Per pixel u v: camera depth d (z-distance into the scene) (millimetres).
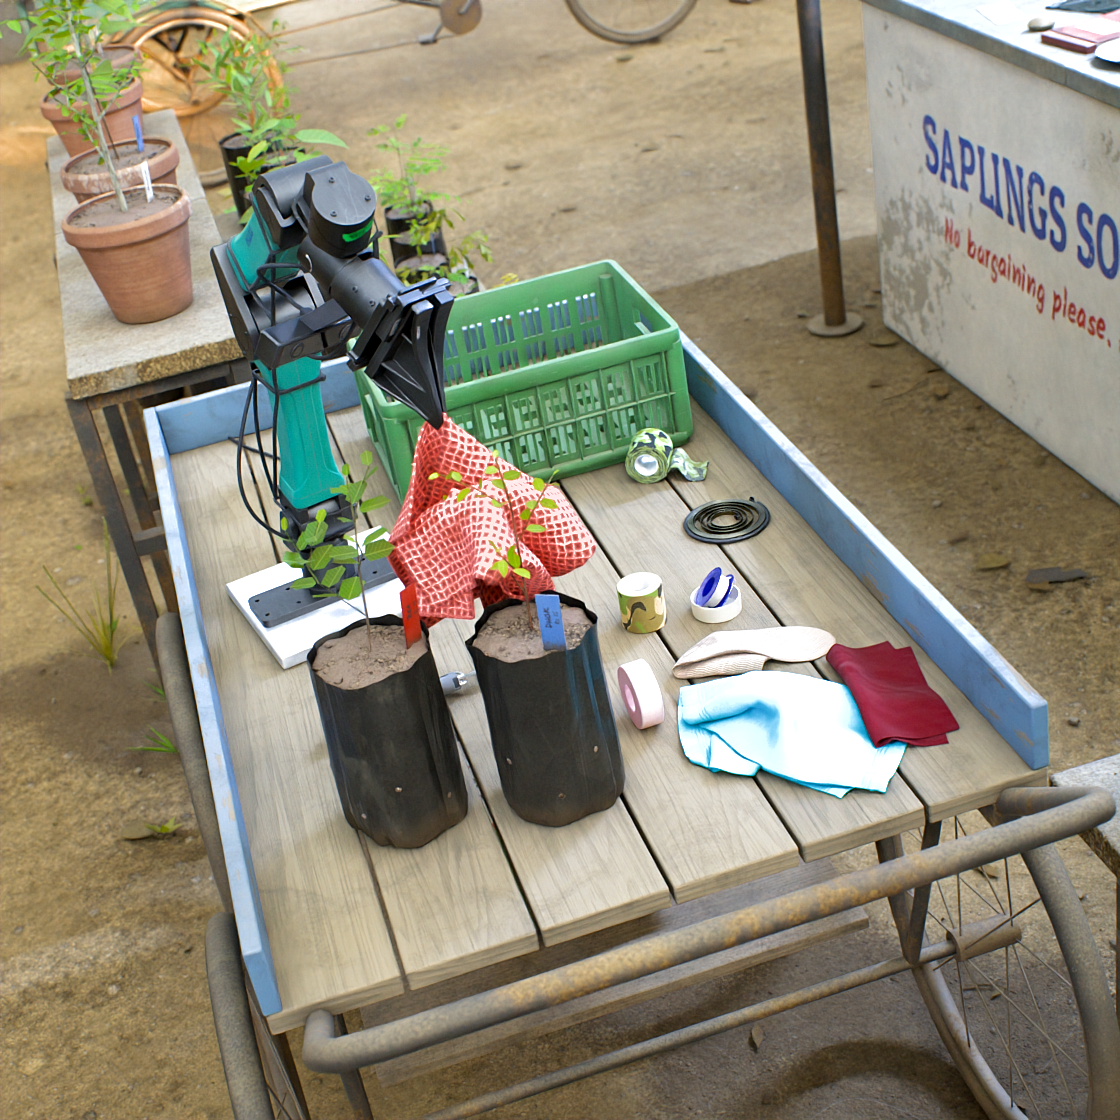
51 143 3757
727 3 7444
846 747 1690
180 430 2546
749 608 1951
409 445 2205
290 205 1606
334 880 1663
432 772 1652
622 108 6365
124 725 3371
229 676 2009
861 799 1638
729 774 1703
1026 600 3231
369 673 1606
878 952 2520
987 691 1684
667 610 1975
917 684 1773
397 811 1654
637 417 2277
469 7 6777
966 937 2073
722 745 1723
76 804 3174
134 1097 2520
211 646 2073
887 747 1690
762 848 1602
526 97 6704
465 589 1636
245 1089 1715
